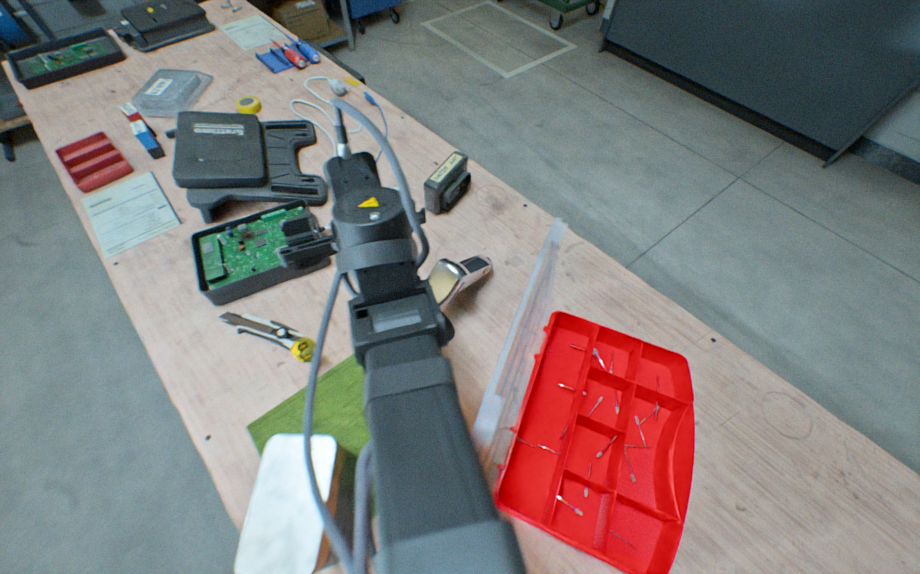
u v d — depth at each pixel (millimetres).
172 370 598
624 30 2563
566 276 699
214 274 636
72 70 1051
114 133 925
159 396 1390
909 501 504
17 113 2022
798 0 1846
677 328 642
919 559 470
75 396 1388
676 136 2242
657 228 1847
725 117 2348
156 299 669
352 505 411
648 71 2627
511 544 136
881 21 1678
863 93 1835
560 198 1956
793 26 1906
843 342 1520
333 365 603
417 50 2784
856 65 1805
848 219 1885
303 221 394
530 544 476
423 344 251
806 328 1554
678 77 2496
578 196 1965
